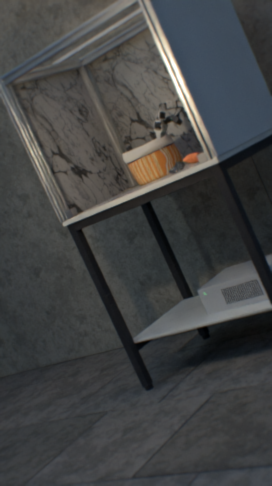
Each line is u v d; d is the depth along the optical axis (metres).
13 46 4.168
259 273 2.908
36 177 4.410
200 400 3.018
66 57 3.548
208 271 3.967
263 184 3.474
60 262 4.541
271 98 3.261
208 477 2.321
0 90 3.301
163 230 4.036
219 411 2.811
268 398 2.724
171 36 2.804
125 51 3.595
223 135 2.891
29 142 3.313
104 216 3.236
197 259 3.979
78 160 3.562
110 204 3.183
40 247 4.590
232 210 2.878
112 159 3.749
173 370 3.581
